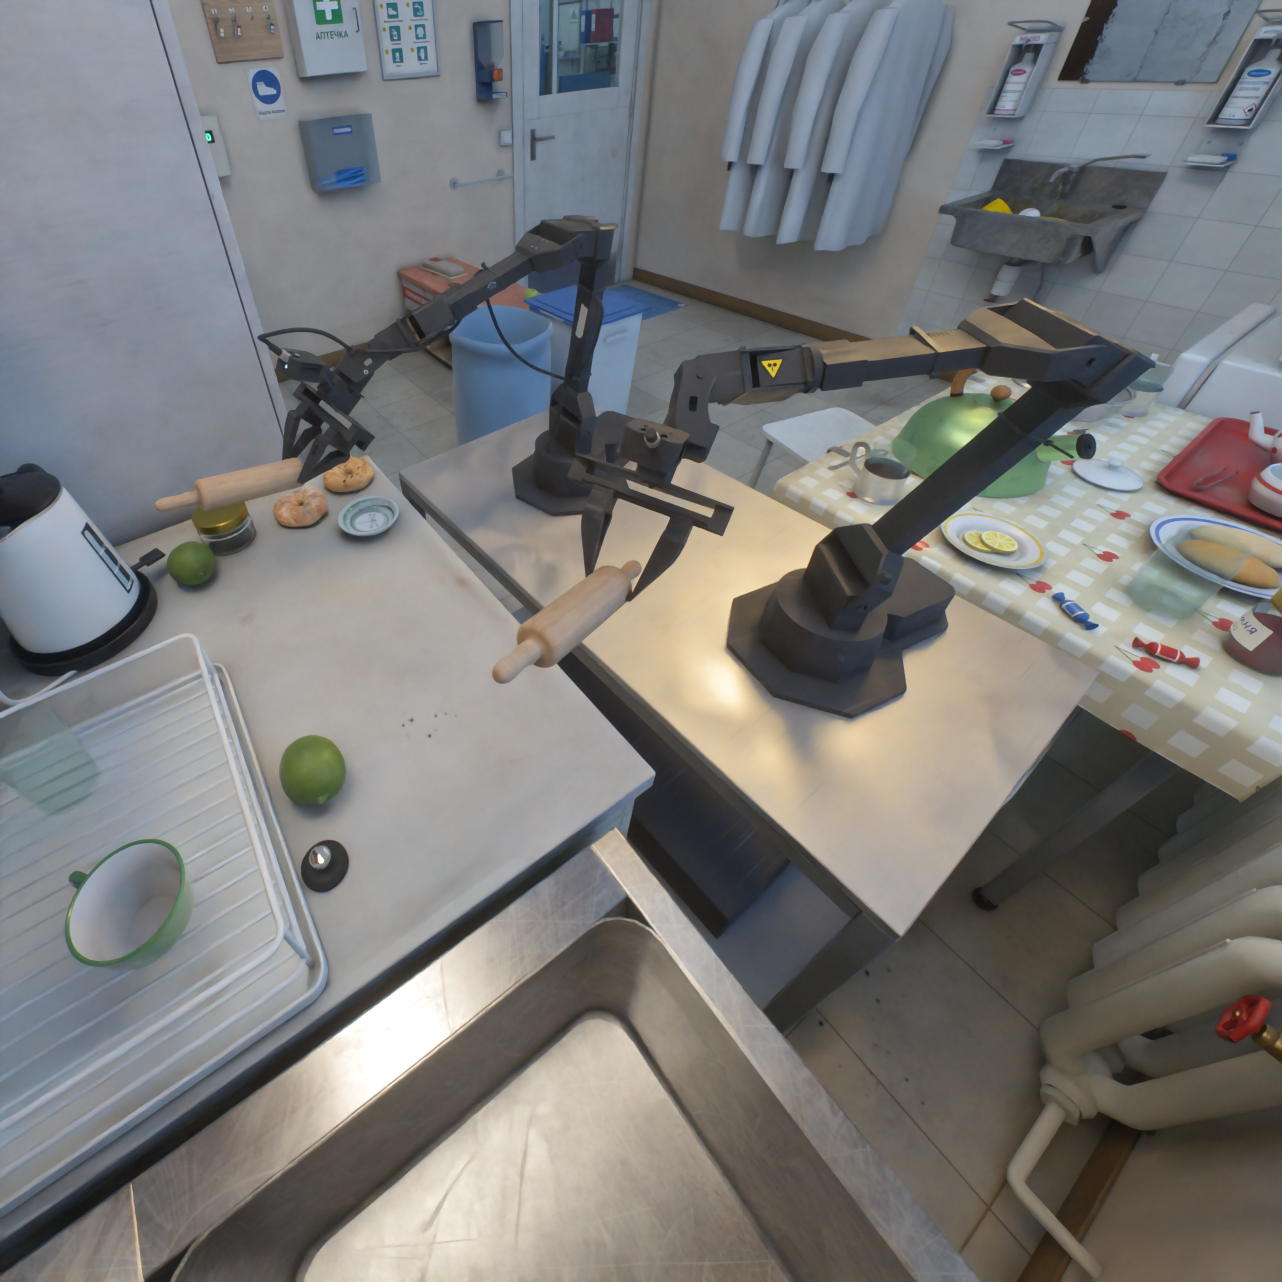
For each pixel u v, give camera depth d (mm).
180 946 495
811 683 715
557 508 1018
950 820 590
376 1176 513
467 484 1106
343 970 479
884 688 703
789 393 547
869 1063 1014
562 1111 568
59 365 783
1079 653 822
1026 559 925
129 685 720
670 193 3880
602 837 548
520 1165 541
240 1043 429
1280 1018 686
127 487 913
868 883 551
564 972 515
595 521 547
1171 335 2200
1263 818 843
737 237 3590
